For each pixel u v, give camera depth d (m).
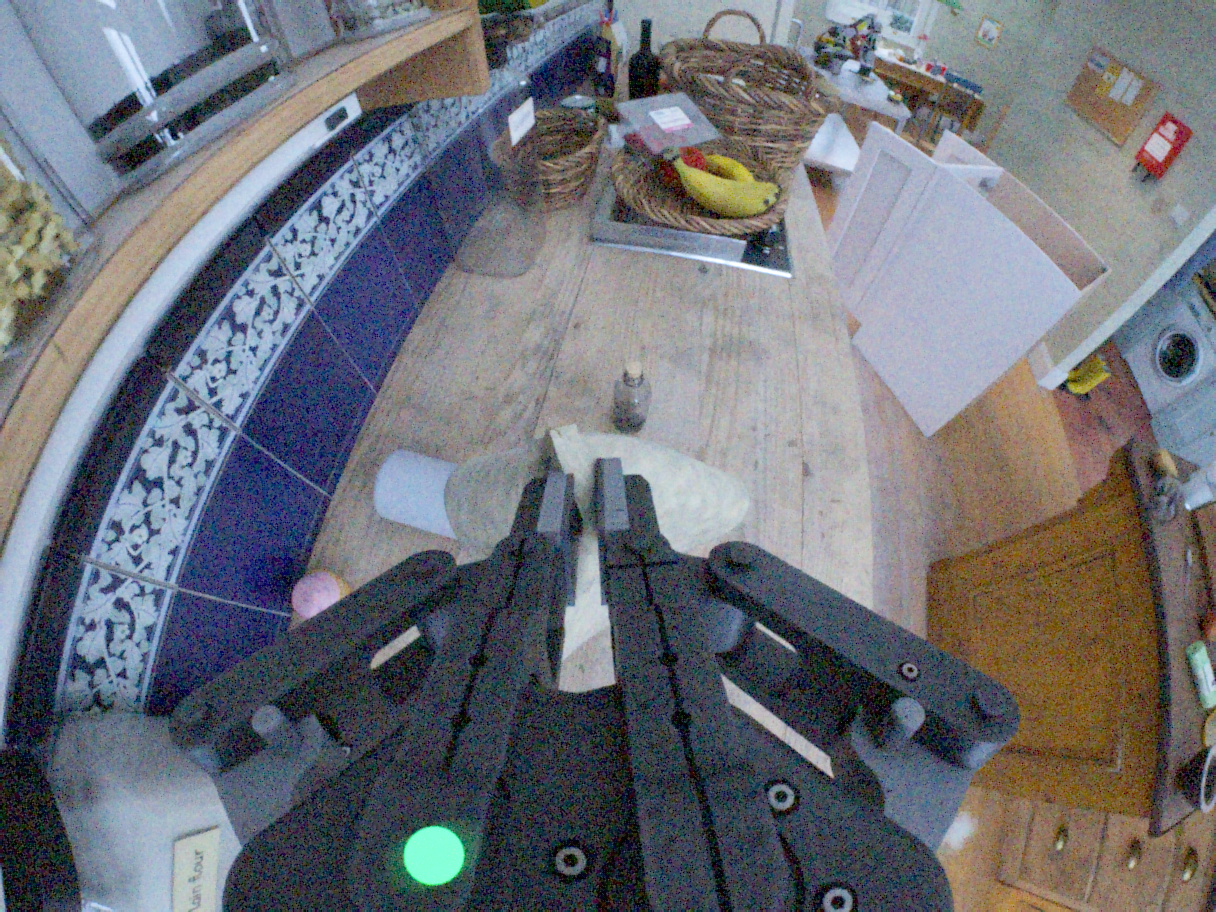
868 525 0.430
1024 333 0.908
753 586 0.067
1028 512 1.308
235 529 0.305
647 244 0.621
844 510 0.438
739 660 0.074
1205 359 1.028
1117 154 0.821
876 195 1.210
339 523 0.436
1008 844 0.713
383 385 0.519
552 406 0.500
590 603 0.154
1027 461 1.415
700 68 0.876
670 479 0.156
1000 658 0.798
